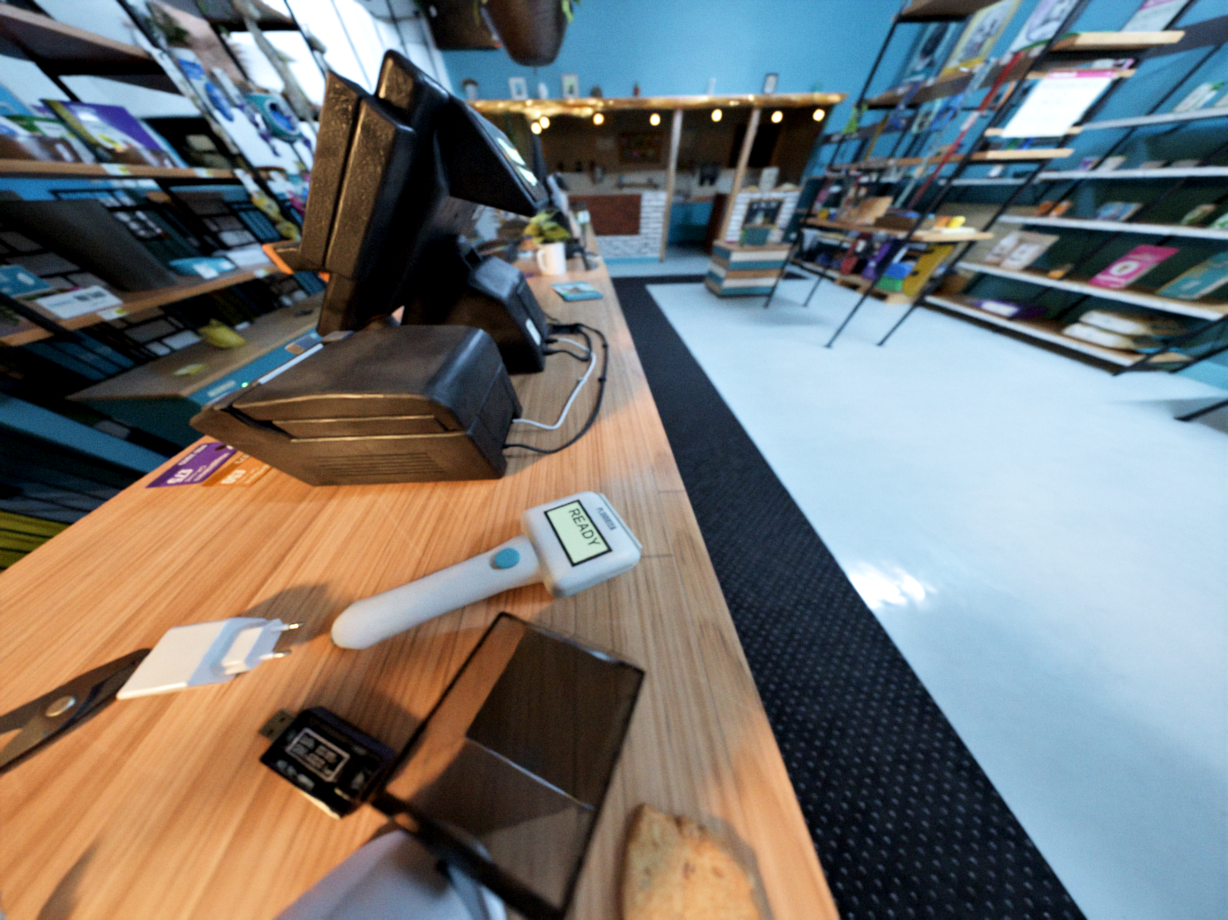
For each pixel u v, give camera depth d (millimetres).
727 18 3232
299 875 130
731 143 5689
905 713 775
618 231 4886
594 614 206
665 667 183
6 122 913
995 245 2858
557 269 987
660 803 143
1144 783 679
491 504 280
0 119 906
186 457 338
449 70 3429
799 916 120
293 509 280
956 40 1830
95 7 2989
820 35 3357
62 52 1008
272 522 270
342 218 213
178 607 216
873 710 780
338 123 175
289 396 190
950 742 733
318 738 156
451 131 232
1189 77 1902
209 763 156
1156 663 844
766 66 3524
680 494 284
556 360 510
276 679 182
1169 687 805
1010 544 1125
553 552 196
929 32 3254
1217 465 1403
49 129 1034
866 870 600
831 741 739
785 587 1021
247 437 221
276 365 1452
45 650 197
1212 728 744
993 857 608
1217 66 1833
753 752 155
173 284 1151
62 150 929
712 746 157
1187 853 609
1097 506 1245
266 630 188
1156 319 1966
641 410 391
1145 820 641
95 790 150
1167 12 1966
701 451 1547
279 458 246
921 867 601
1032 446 1527
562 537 204
